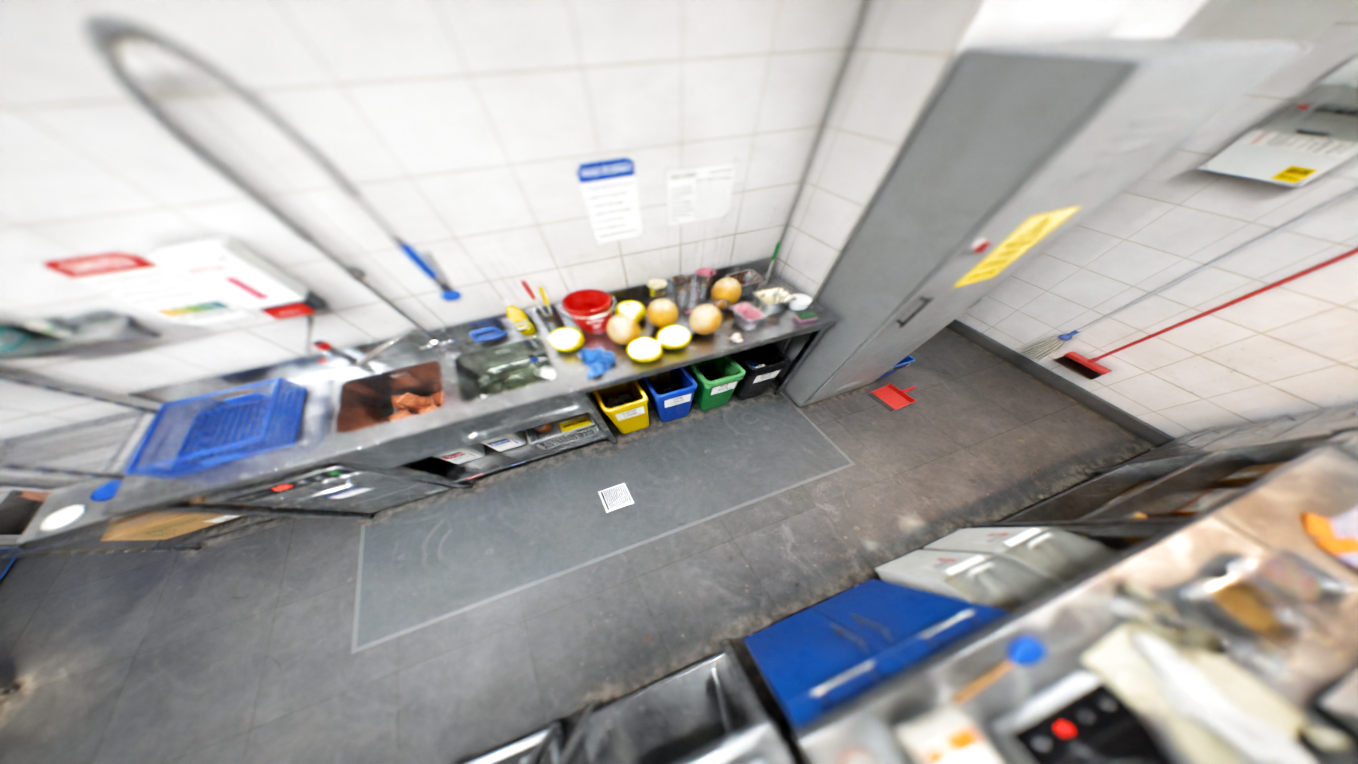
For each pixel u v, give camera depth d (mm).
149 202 739
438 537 1684
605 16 719
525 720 1242
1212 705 621
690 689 1178
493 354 1429
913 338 1577
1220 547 819
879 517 1697
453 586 1538
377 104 722
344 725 1245
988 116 768
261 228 848
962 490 1779
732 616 1437
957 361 2410
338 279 1027
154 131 653
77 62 561
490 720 1244
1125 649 696
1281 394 1494
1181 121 749
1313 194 1238
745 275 1577
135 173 694
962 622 855
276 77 645
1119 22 829
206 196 761
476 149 852
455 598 1506
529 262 1199
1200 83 657
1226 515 868
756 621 1424
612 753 962
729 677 1196
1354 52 1082
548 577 1552
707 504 1762
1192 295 1577
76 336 858
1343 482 918
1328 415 1318
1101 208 1693
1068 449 1924
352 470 1259
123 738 1236
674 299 1513
